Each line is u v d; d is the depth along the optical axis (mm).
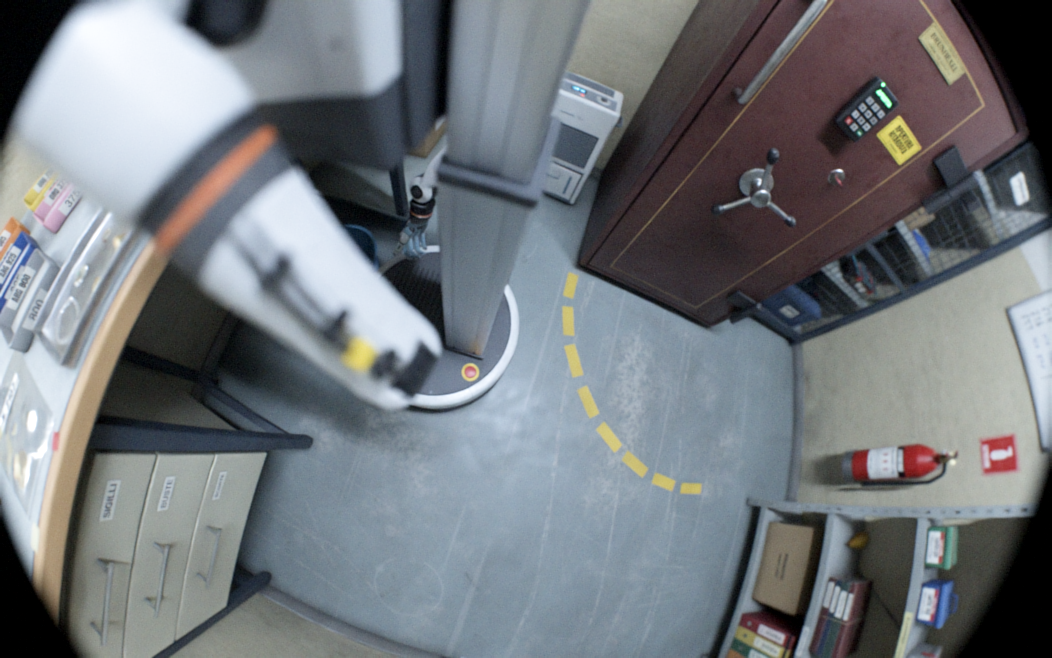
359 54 120
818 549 764
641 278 1262
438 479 991
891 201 450
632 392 1245
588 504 1057
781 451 1311
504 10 142
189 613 302
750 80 445
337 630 657
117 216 62
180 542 319
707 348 1408
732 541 1090
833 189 543
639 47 905
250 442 561
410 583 835
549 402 1164
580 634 857
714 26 483
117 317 177
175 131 62
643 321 1373
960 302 539
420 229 808
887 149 364
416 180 651
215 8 62
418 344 270
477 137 253
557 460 1095
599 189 1445
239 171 95
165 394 502
